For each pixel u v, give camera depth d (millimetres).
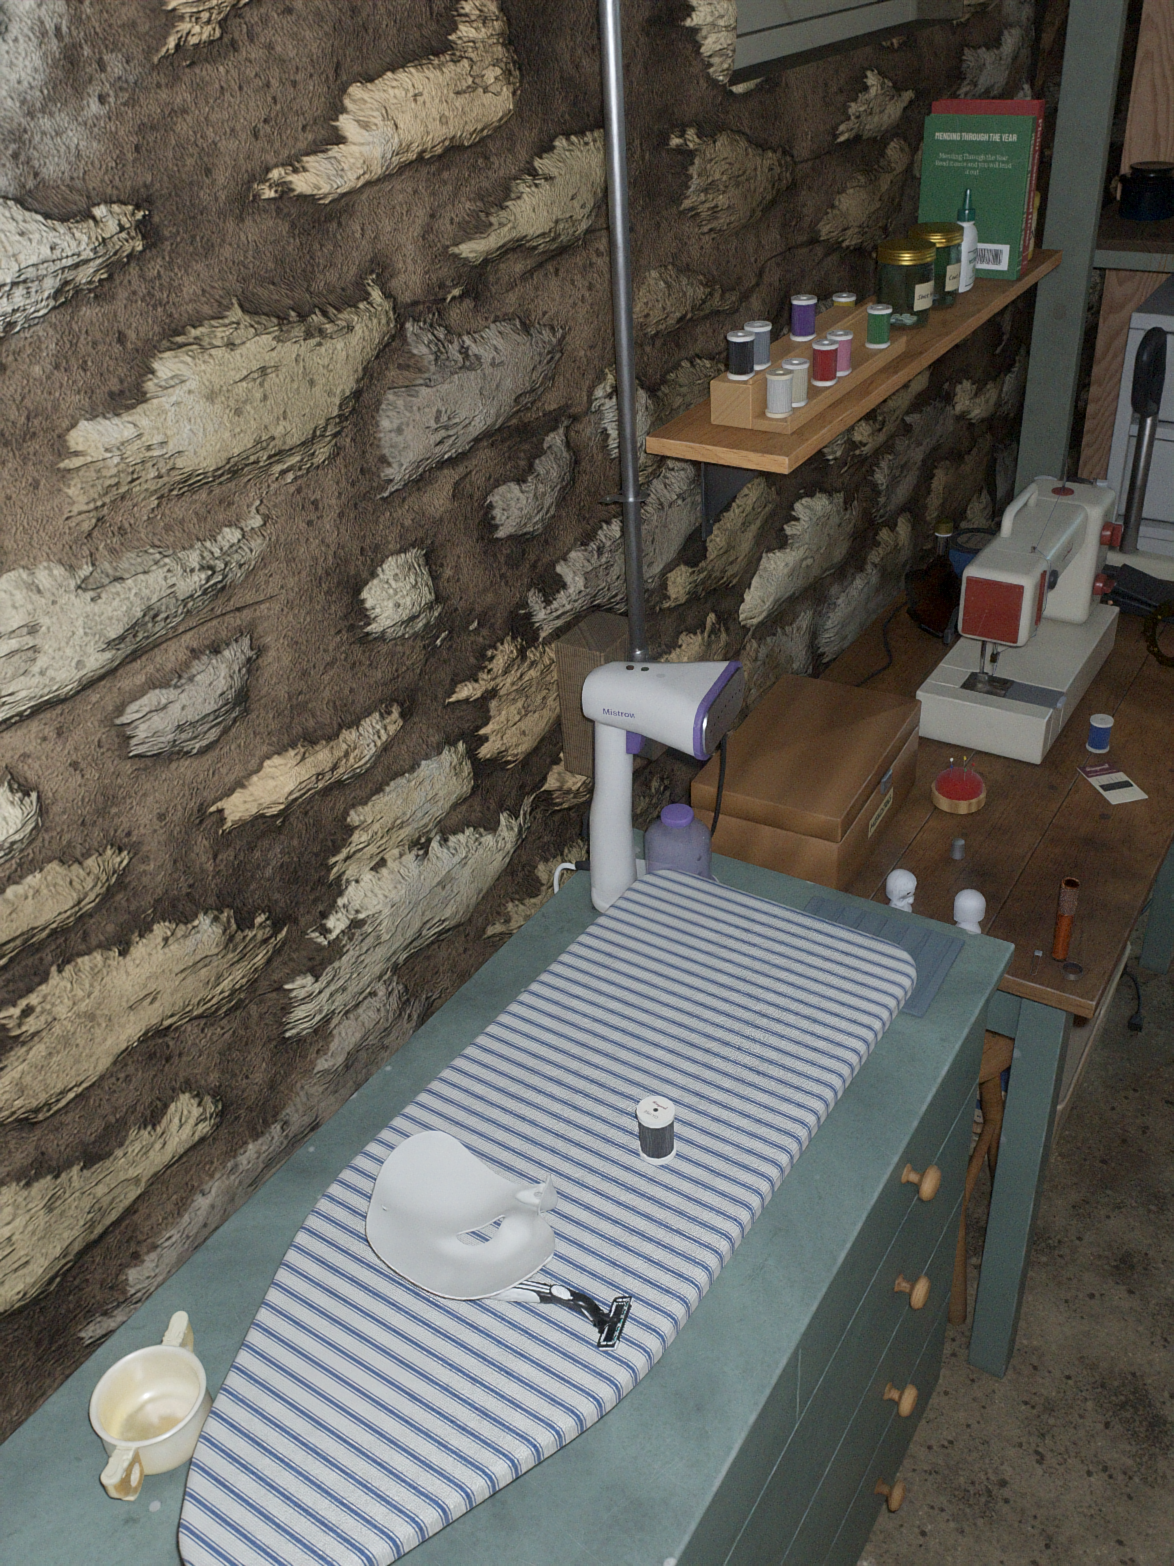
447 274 1237
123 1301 1198
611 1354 940
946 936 1434
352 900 1339
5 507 909
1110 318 2926
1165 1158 2233
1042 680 1908
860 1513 1563
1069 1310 2009
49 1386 1159
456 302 1260
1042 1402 1892
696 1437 992
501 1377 931
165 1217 1222
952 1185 1543
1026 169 1881
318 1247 1030
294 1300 992
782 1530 1241
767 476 1935
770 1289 1093
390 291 1186
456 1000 1402
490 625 1436
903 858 1708
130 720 1039
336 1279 1005
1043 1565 1711
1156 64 2655
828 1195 1167
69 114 878
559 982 1265
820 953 1277
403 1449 891
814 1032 1191
